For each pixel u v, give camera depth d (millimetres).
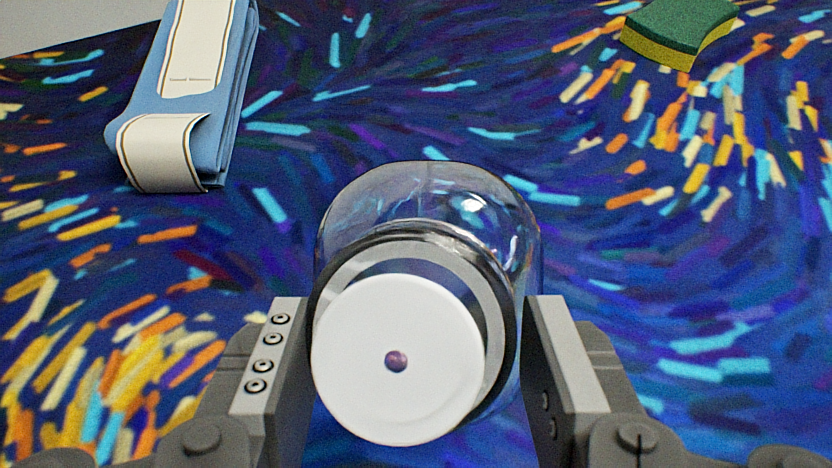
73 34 596
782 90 552
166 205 479
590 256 448
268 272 442
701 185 487
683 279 435
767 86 555
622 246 453
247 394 97
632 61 577
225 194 485
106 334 413
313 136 522
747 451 365
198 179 467
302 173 497
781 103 542
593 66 573
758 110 537
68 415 381
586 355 105
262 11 628
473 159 505
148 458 90
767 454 83
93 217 472
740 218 467
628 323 415
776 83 557
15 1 555
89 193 487
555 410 99
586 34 602
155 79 523
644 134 520
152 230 465
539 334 111
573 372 101
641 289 431
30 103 549
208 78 523
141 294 432
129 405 384
